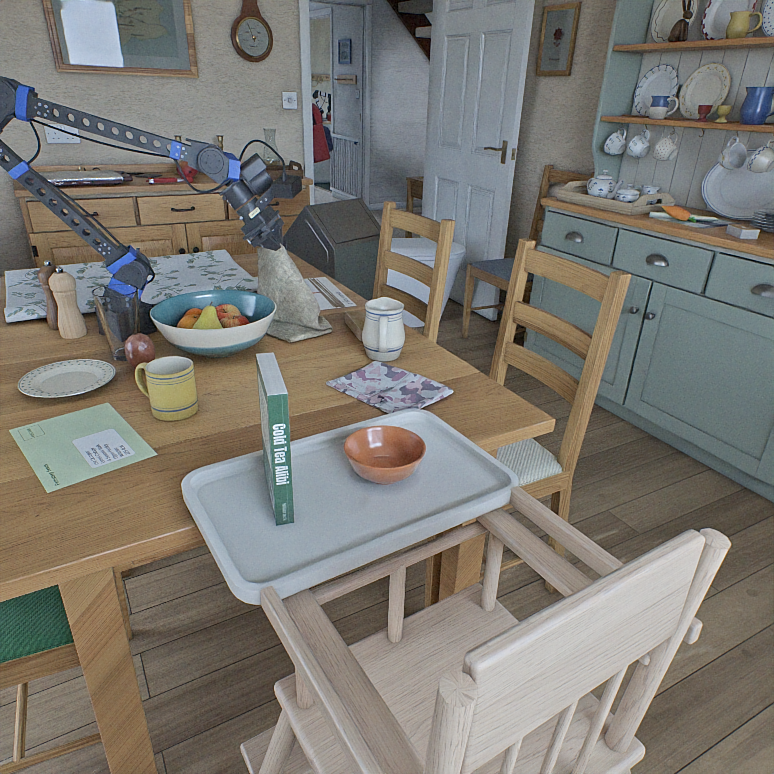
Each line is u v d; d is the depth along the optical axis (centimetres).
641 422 259.4
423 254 339.6
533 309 161.5
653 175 272.9
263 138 348.2
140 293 136.8
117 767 106.0
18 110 117.0
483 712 45.6
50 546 78.2
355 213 236.2
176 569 177.9
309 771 96.3
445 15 361.1
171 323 137.2
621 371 255.2
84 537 79.8
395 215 206.9
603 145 276.4
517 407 115.9
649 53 263.5
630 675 150.3
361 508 84.6
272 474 77.2
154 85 311.7
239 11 317.1
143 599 167.5
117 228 287.3
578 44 298.4
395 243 350.7
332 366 130.3
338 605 167.3
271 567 73.8
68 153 305.4
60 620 104.4
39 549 77.6
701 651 157.5
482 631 88.9
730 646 159.3
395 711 77.2
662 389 240.2
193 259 196.9
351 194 725.0
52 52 286.6
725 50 236.4
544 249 280.5
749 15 215.1
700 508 211.6
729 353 213.1
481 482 91.0
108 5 288.8
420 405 111.1
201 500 85.2
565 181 318.8
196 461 96.3
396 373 125.3
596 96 295.0
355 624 161.6
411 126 684.3
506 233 352.2
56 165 305.0
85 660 93.0
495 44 327.1
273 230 140.3
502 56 323.9
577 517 204.9
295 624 63.7
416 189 454.0
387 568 79.3
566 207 263.3
